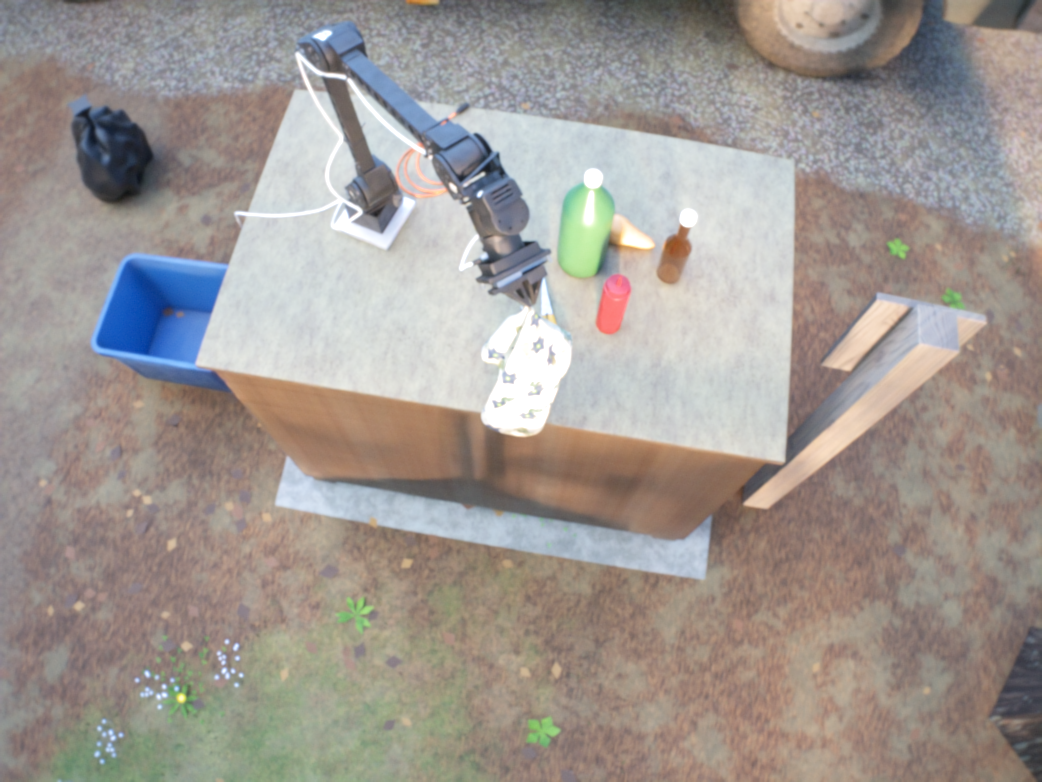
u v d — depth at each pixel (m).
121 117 2.902
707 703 2.451
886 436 2.756
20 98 3.320
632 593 2.574
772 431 1.669
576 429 1.676
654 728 2.426
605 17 3.434
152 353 2.862
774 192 1.877
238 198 3.093
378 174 1.639
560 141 1.922
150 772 2.360
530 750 2.399
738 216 1.851
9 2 3.567
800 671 2.481
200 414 2.781
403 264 1.802
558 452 1.909
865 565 2.598
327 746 2.404
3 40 3.466
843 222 3.064
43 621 2.520
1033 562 2.590
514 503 2.462
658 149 1.916
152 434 2.755
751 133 3.210
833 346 1.742
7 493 2.674
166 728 2.411
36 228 3.062
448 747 2.408
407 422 1.896
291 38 3.396
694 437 1.664
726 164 1.903
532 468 2.073
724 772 2.375
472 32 3.396
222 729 2.415
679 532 2.458
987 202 3.118
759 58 3.362
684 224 1.587
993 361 2.860
